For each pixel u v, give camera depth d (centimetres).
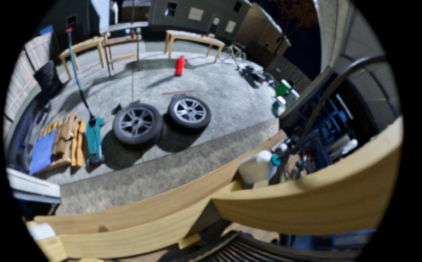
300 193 7.6
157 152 114.8
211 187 37.3
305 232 5.7
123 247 13.4
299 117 185.0
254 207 14.7
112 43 101.4
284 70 494.8
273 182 46.4
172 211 28.6
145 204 27.0
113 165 88.3
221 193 30.4
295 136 248.4
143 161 103.8
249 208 15.9
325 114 296.4
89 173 70.4
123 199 74.9
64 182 45.4
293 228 7.6
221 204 25.8
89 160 72.5
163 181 100.1
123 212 22.5
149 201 28.1
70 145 68.9
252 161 36.7
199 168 120.4
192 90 194.8
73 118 77.7
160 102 155.8
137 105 116.1
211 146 141.7
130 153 102.8
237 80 299.0
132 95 146.4
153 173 101.0
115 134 88.6
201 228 25.0
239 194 20.8
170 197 31.1
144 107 119.0
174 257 18.6
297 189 8.6
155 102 152.9
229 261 9.8
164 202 29.5
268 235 29.2
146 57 232.7
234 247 13.7
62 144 52.5
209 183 38.0
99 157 79.8
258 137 182.7
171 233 21.8
